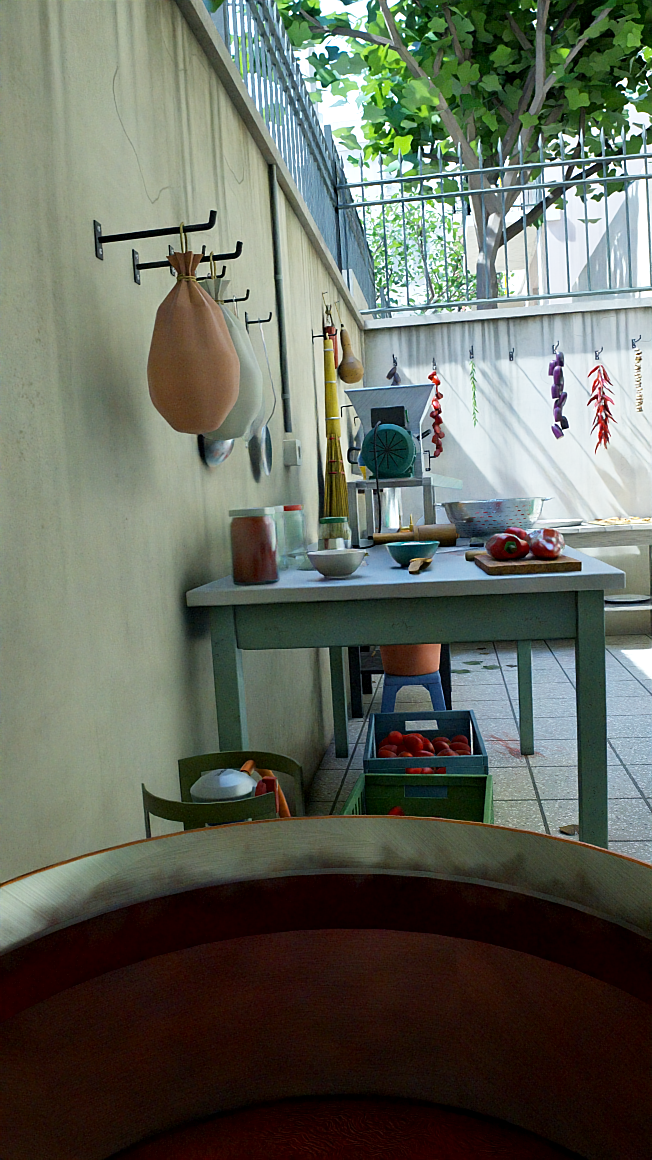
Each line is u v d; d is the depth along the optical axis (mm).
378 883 606
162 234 1164
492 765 2758
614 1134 532
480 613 1437
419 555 1657
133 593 1268
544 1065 572
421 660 2934
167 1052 605
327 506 3102
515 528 2029
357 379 3819
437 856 595
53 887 554
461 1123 593
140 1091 593
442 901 592
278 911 613
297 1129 597
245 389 1284
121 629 1215
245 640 1506
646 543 4378
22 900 538
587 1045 544
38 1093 543
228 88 1950
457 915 589
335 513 3120
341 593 1429
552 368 4748
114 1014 580
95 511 1143
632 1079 518
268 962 619
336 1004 627
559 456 4898
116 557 1209
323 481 3249
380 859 607
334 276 3732
